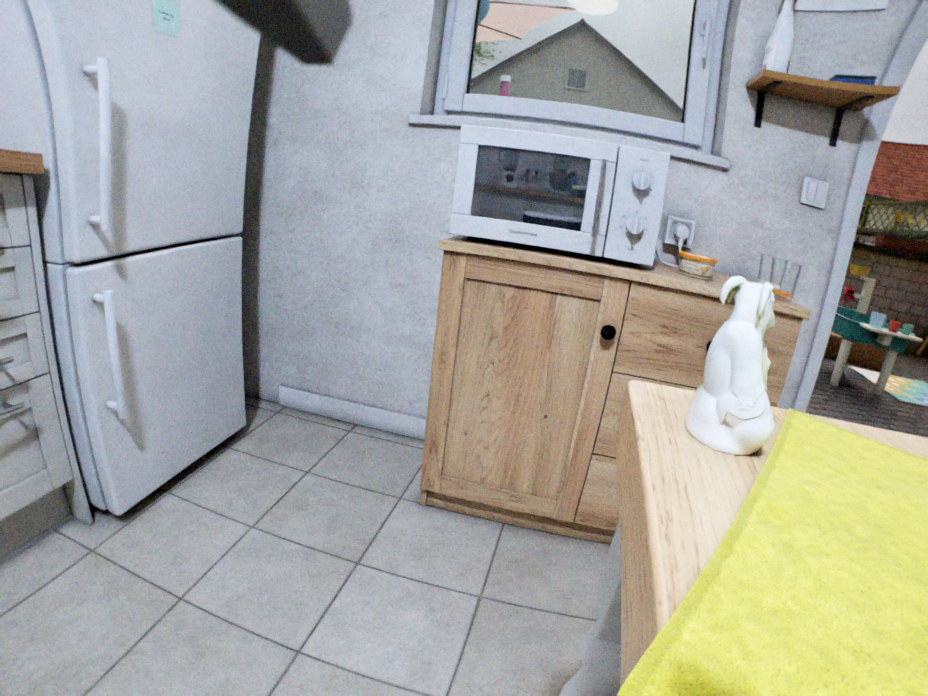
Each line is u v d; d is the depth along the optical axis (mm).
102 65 717
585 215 1034
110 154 788
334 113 1469
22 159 715
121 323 987
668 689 97
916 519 165
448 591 1076
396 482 1476
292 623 918
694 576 139
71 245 817
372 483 1455
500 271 1103
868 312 4622
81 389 934
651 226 1005
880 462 218
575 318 1102
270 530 1187
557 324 1116
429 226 1516
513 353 1163
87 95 751
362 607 996
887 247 4376
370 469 1525
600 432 1161
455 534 1277
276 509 1272
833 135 1115
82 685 684
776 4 1053
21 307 802
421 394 1702
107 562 949
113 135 832
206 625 861
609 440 1162
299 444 1608
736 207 1267
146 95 880
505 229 1087
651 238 1013
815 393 2728
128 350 1024
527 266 1085
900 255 4309
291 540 1166
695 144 1330
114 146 843
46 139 756
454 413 1249
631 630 147
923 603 122
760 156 1200
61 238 832
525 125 1332
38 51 709
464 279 1134
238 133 1227
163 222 1050
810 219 1211
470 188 1076
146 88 873
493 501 1293
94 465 1020
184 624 849
